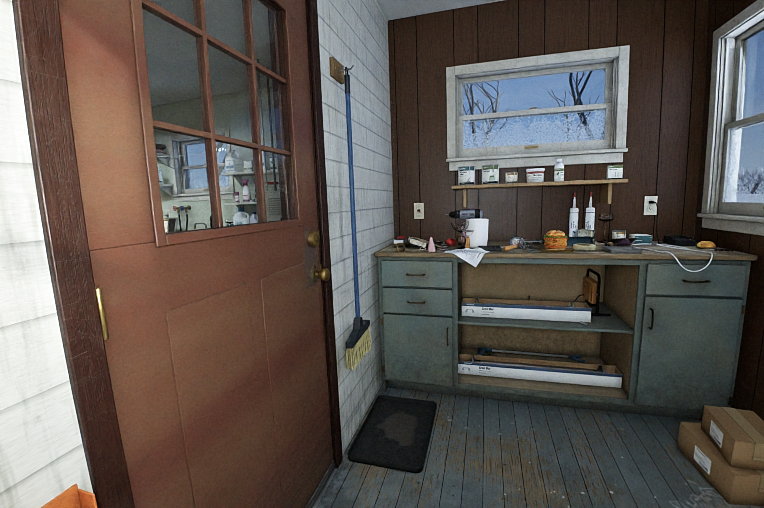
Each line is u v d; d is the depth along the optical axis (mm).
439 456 1606
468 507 1324
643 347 1700
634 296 1754
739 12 1621
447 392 2127
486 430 1776
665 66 1958
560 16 2070
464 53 2253
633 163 2078
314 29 1304
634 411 1842
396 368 2095
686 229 2049
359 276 1853
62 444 526
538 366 2042
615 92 2059
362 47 1871
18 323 475
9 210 465
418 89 2368
